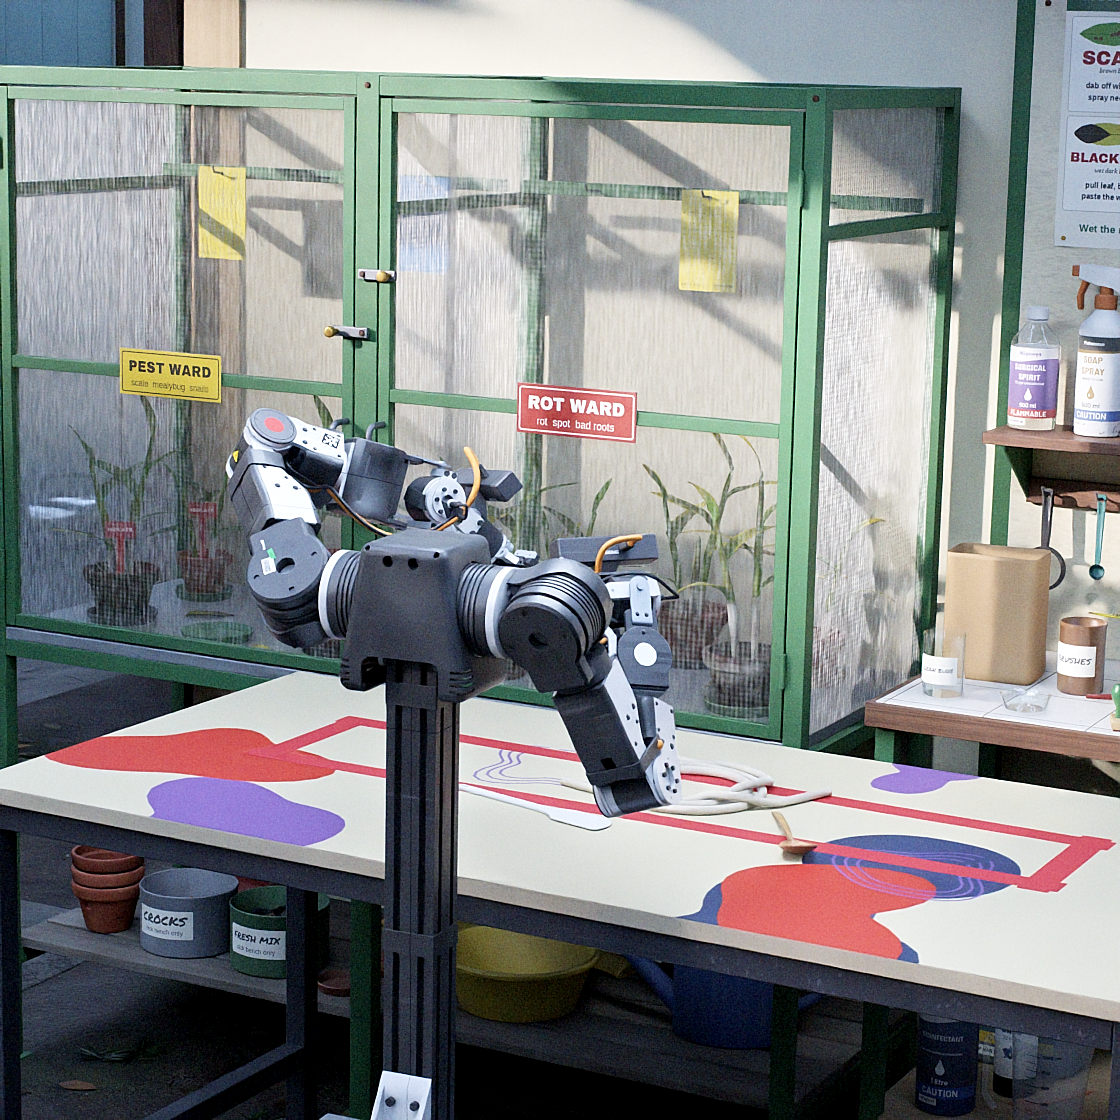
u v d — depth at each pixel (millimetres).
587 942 3123
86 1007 5018
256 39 4860
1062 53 4110
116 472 4456
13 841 3567
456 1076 4722
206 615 4413
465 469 3277
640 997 4508
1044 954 2950
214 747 3738
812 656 4287
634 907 3081
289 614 2945
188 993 5104
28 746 6852
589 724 2888
